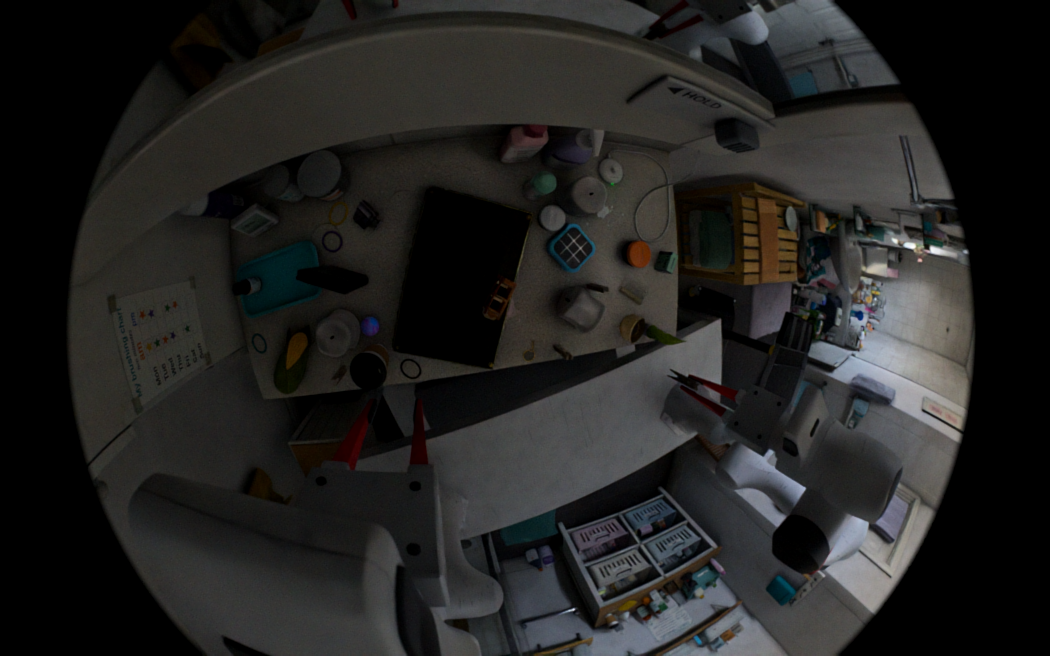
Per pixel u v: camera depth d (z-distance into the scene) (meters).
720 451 1.731
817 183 0.569
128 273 0.142
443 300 0.537
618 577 1.414
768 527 1.089
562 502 0.896
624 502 2.081
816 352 1.791
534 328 0.623
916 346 1.291
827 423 0.200
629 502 2.099
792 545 0.187
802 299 2.016
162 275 0.222
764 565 1.026
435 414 1.256
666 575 1.332
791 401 1.256
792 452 0.212
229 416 0.728
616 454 0.895
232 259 0.425
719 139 0.110
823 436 0.194
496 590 0.477
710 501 1.639
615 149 0.564
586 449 0.856
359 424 0.198
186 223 0.269
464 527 0.760
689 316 0.988
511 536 1.879
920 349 1.196
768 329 2.036
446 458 0.754
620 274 0.641
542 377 1.331
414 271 0.512
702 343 0.875
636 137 0.518
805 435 0.198
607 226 0.607
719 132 0.108
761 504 1.233
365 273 0.517
